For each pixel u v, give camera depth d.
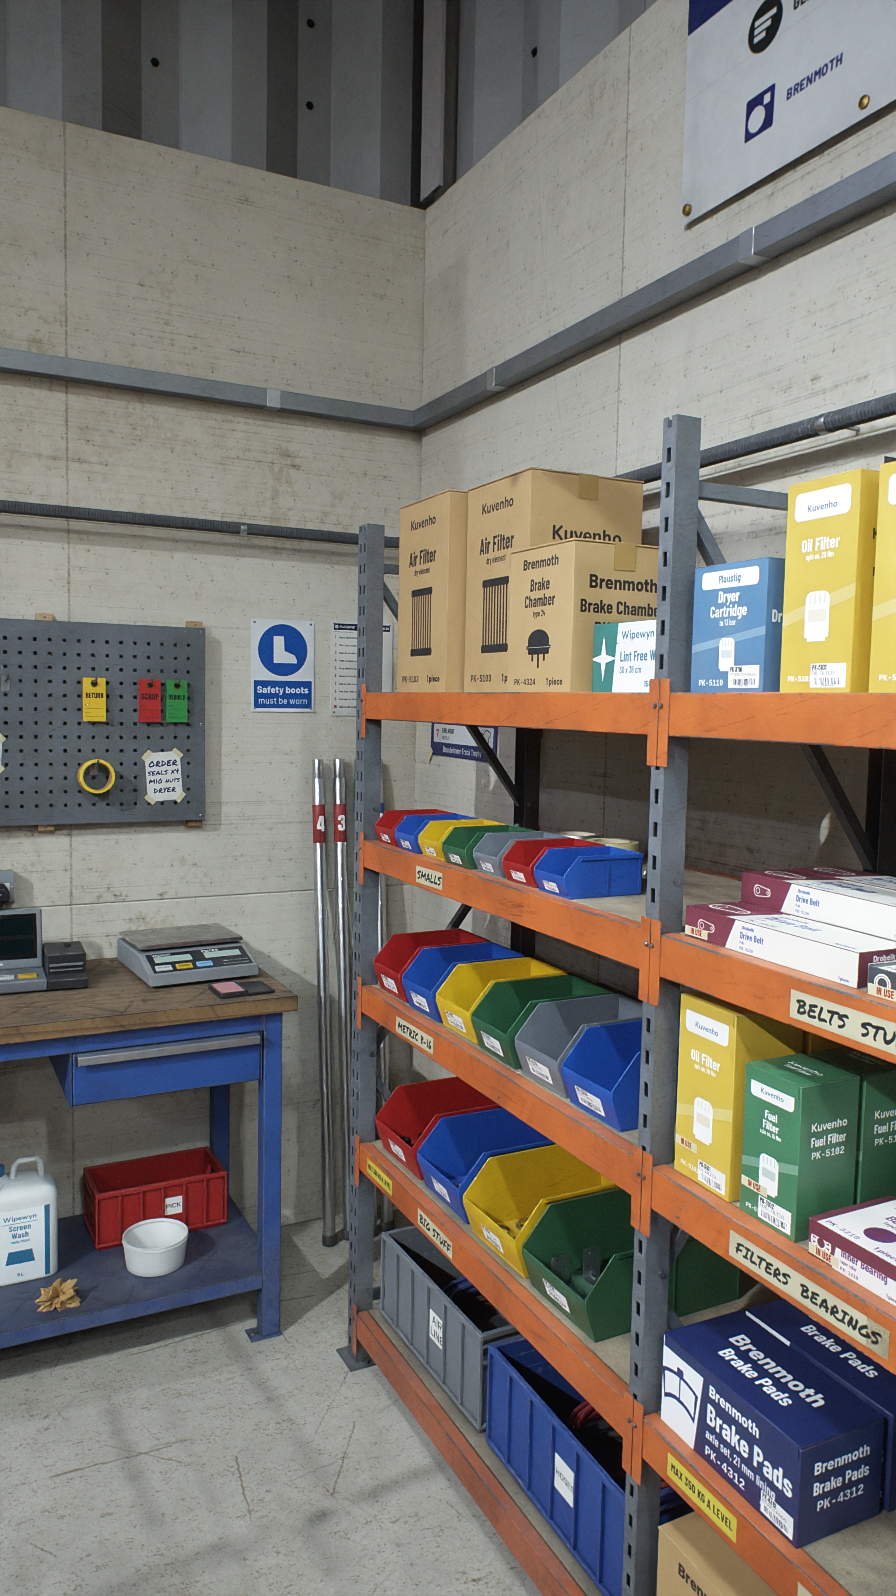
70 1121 3.167
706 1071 1.589
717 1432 1.574
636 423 2.485
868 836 1.864
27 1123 3.114
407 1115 2.725
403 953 2.695
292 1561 2.137
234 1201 3.414
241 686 3.291
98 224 3.007
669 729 1.606
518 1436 2.162
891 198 1.832
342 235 3.321
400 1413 2.588
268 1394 2.649
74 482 3.033
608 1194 2.142
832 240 1.963
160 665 3.132
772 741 1.419
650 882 1.653
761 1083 1.486
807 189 2.014
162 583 3.162
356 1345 2.761
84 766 3.001
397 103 3.404
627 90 2.492
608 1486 1.863
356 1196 2.745
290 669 3.351
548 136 2.791
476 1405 2.322
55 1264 2.837
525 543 2.157
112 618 3.107
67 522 3.032
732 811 2.221
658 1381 1.711
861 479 1.320
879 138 1.867
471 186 3.159
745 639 1.495
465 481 3.225
